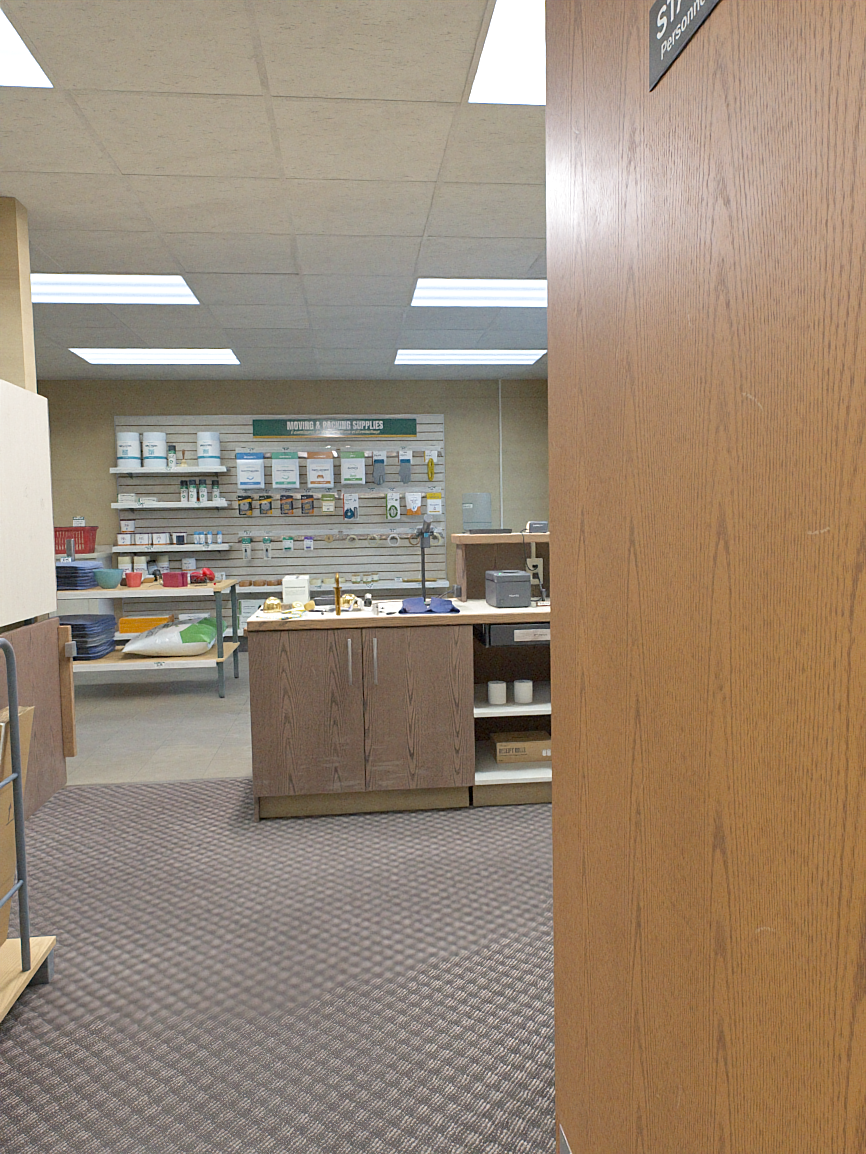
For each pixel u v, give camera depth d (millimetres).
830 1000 512
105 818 3134
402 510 7669
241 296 4781
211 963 2078
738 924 624
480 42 2292
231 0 2101
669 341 716
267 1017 1845
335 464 7579
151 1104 1576
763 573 574
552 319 1065
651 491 763
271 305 4980
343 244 3930
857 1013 486
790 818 550
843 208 478
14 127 2740
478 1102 1563
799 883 542
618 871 879
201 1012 1870
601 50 862
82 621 5342
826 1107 520
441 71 2445
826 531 502
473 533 3501
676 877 733
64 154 2940
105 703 5203
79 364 6664
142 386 7378
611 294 852
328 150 2945
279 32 2239
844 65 474
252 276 4405
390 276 4442
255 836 2920
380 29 2233
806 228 514
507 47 2322
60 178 3141
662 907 766
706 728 667
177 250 3976
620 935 879
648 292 758
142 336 5733
